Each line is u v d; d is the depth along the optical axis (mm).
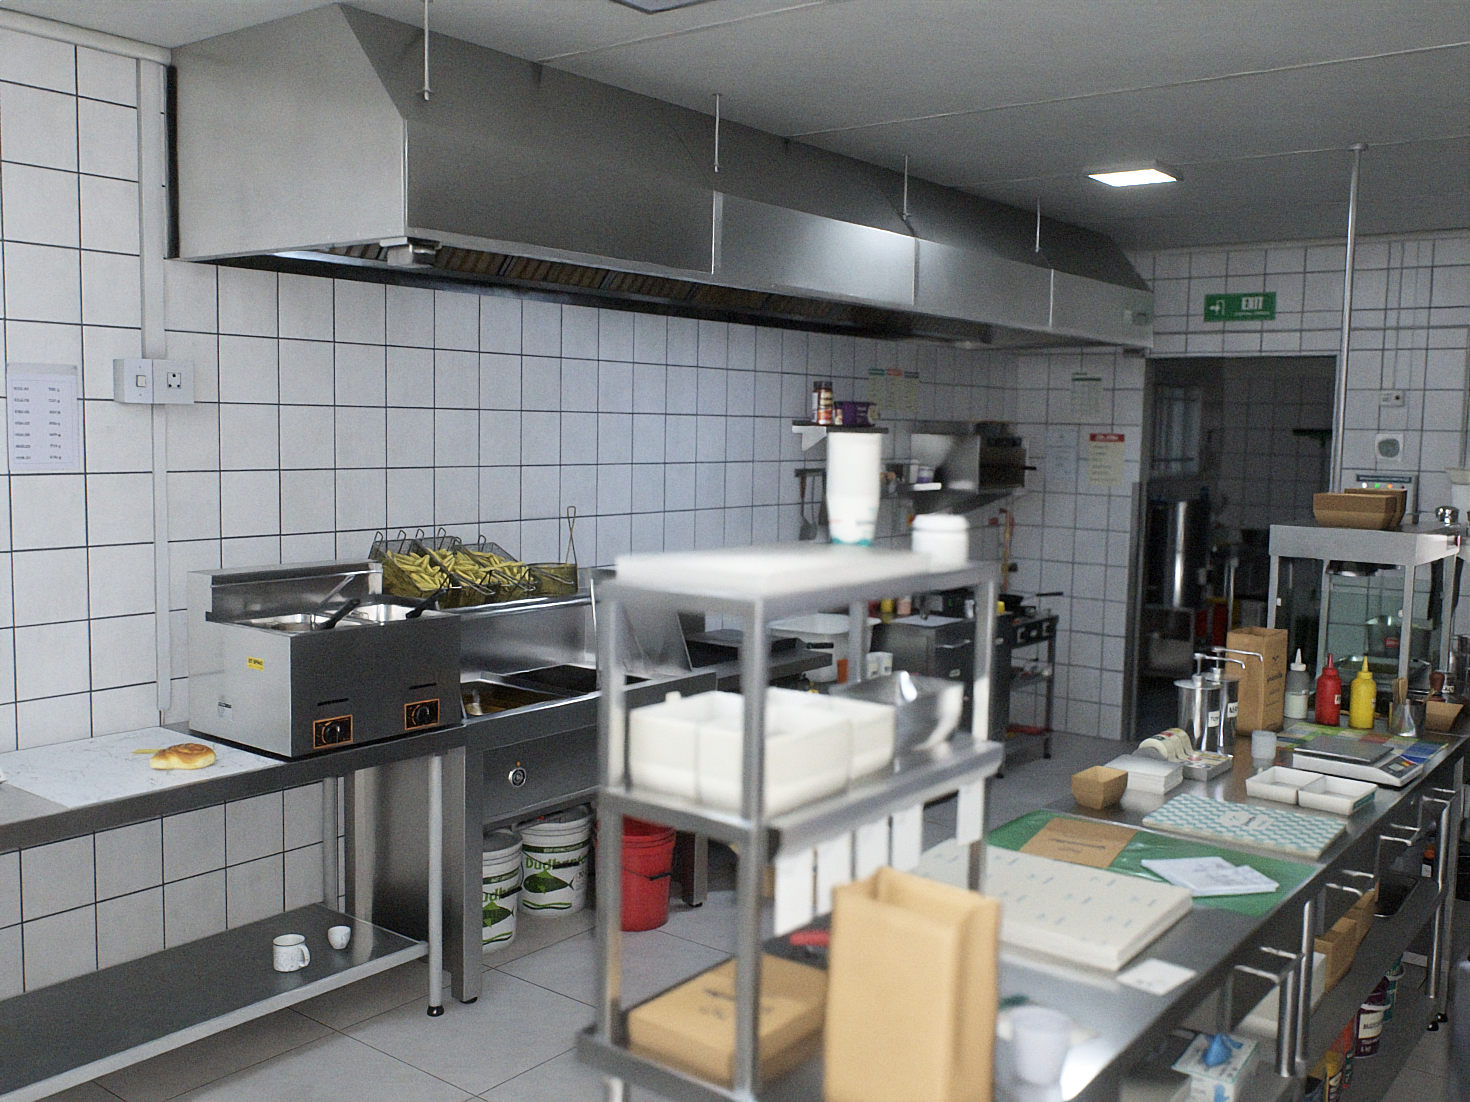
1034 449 8091
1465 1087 1959
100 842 3848
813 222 4565
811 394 6455
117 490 3814
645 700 4686
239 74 3606
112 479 3800
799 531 6458
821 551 2098
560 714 4362
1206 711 3750
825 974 2113
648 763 1945
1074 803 3270
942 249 5254
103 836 3853
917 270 5114
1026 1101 1820
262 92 3549
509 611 4484
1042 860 2723
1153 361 7754
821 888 1911
